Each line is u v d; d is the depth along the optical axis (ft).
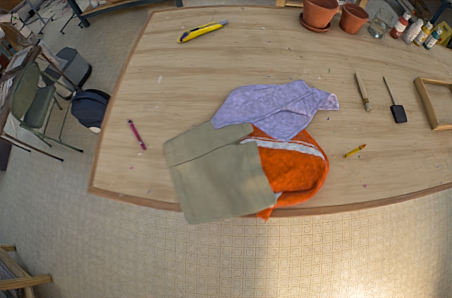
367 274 2.895
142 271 3.017
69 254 2.906
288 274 3.081
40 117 2.983
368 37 1.927
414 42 1.958
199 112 1.490
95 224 3.382
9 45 4.948
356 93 1.570
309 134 1.381
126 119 1.467
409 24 6.841
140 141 1.358
